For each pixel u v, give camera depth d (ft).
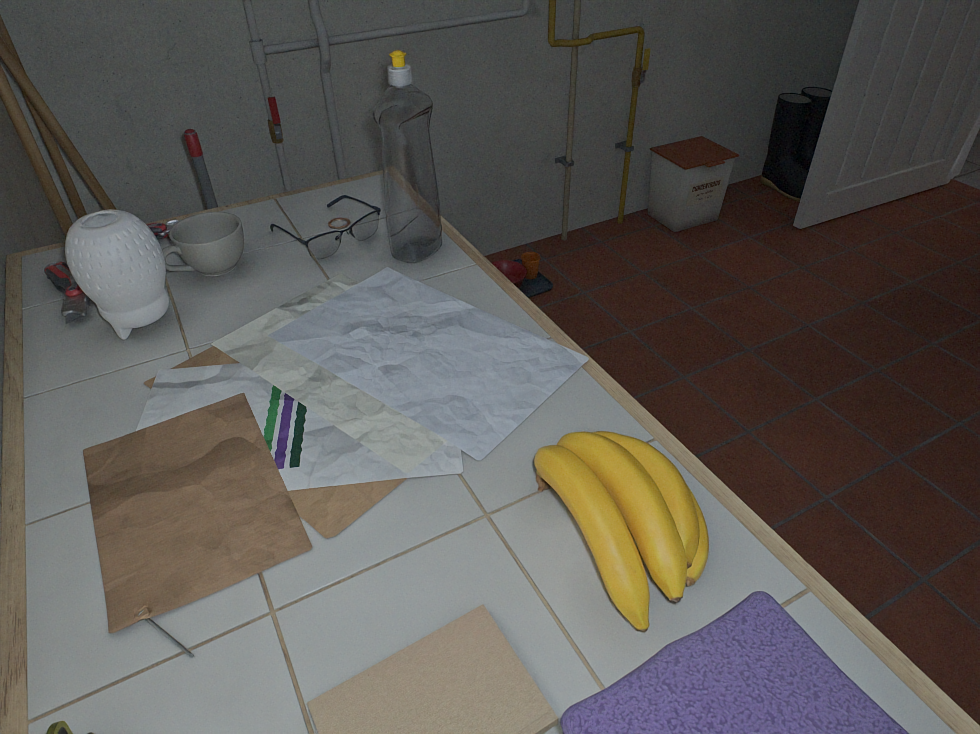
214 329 2.823
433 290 3.020
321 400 2.459
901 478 5.375
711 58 8.120
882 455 5.565
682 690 1.401
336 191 3.822
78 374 2.609
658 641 1.750
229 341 2.745
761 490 5.299
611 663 1.707
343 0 5.804
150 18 5.214
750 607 1.546
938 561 4.787
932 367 6.416
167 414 2.421
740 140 9.151
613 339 6.813
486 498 2.118
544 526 2.033
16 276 3.178
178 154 5.846
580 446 1.935
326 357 2.645
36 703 1.648
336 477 2.180
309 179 6.536
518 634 1.770
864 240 8.274
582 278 7.694
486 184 7.557
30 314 2.924
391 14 6.059
